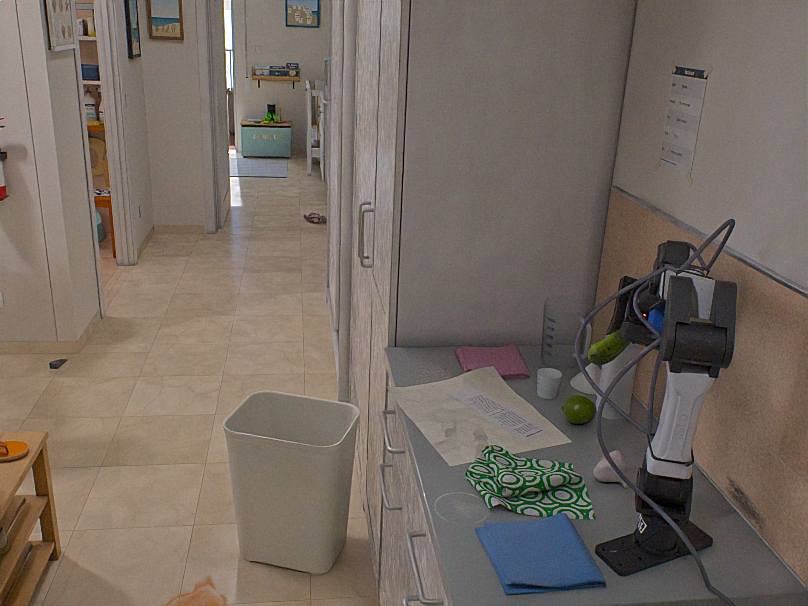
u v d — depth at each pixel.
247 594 2.389
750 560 1.244
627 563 1.208
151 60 5.676
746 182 1.364
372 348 2.431
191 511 2.770
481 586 1.160
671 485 1.210
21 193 3.660
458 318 2.013
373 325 2.396
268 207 7.082
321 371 3.895
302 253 5.781
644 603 1.144
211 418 3.402
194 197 6.069
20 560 2.379
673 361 1.100
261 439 2.317
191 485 2.920
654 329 1.362
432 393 1.746
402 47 1.758
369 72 2.477
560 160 1.898
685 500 1.212
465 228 1.928
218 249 5.785
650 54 1.728
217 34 5.992
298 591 2.411
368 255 2.520
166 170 5.968
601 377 1.671
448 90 1.803
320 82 9.430
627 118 1.849
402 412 1.660
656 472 1.202
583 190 1.933
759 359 1.305
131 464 3.036
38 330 3.906
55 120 3.606
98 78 5.532
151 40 5.628
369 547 2.625
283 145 9.362
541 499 1.376
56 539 2.479
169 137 5.884
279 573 2.484
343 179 3.172
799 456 1.203
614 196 1.893
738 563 1.236
